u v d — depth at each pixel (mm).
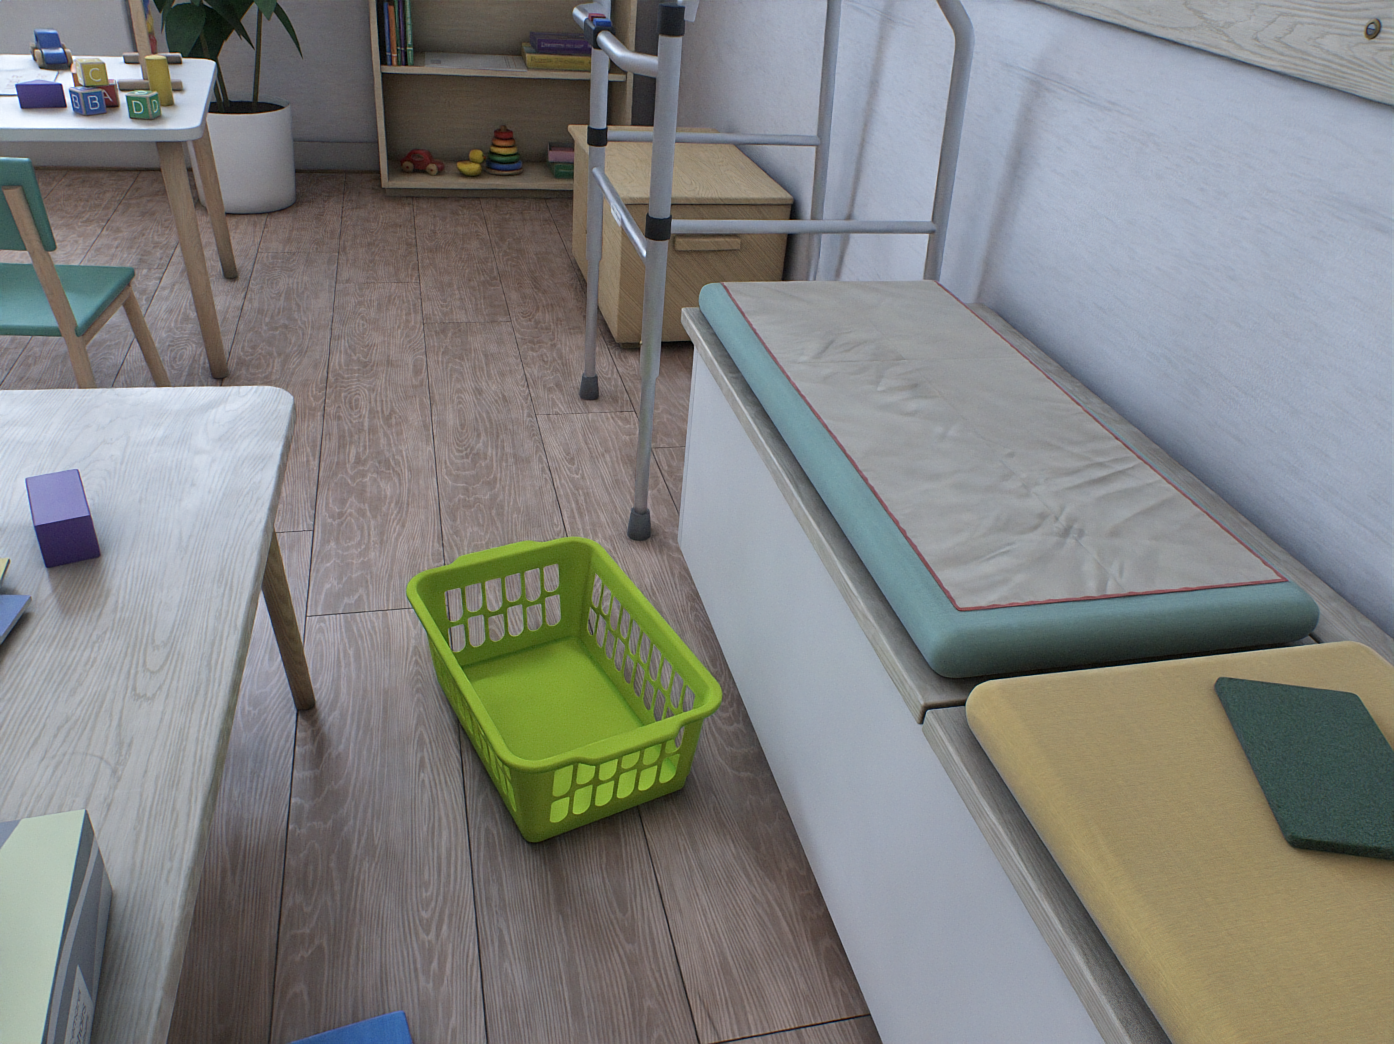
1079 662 830
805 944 1104
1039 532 924
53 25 2834
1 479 951
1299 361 1006
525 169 3311
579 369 2232
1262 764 688
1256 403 1061
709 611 1465
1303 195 989
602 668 1435
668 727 1145
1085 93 1295
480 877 1142
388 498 1756
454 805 1223
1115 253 1259
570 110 3335
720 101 2759
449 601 1539
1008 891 731
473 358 2237
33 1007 476
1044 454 1048
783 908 1140
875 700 932
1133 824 648
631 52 1370
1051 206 1378
